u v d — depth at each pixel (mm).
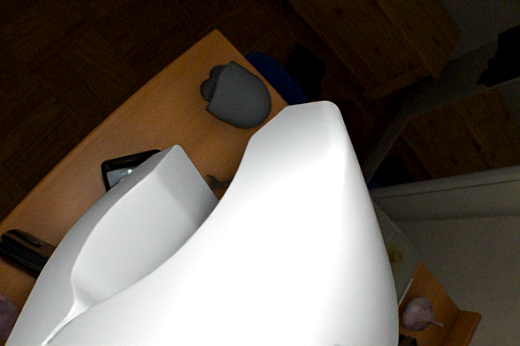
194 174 138
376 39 1383
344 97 1656
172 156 126
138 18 1297
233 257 58
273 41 1536
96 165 373
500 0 1246
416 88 1746
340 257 62
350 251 66
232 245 60
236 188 74
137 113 399
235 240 61
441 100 1406
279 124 100
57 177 353
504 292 561
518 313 505
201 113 431
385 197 977
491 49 1364
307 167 70
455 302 640
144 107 403
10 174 1045
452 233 800
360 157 1596
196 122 427
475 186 702
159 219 111
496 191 665
